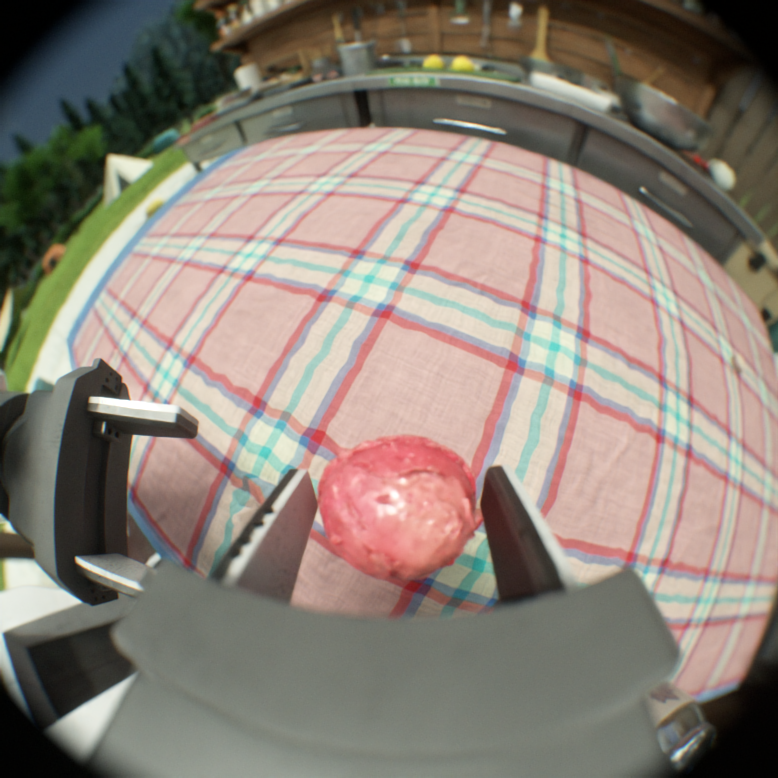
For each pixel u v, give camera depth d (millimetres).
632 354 179
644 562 110
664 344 174
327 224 273
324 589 143
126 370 240
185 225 362
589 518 139
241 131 592
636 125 202
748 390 127
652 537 117
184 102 16319
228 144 648
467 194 277
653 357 174
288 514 74
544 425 167
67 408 54
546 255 228
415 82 326
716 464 117
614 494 141
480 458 168
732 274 287
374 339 208
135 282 322
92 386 72
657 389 162
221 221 328
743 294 181
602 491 144
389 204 278
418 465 82
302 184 332
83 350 292
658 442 146
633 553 117
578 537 135
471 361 193
